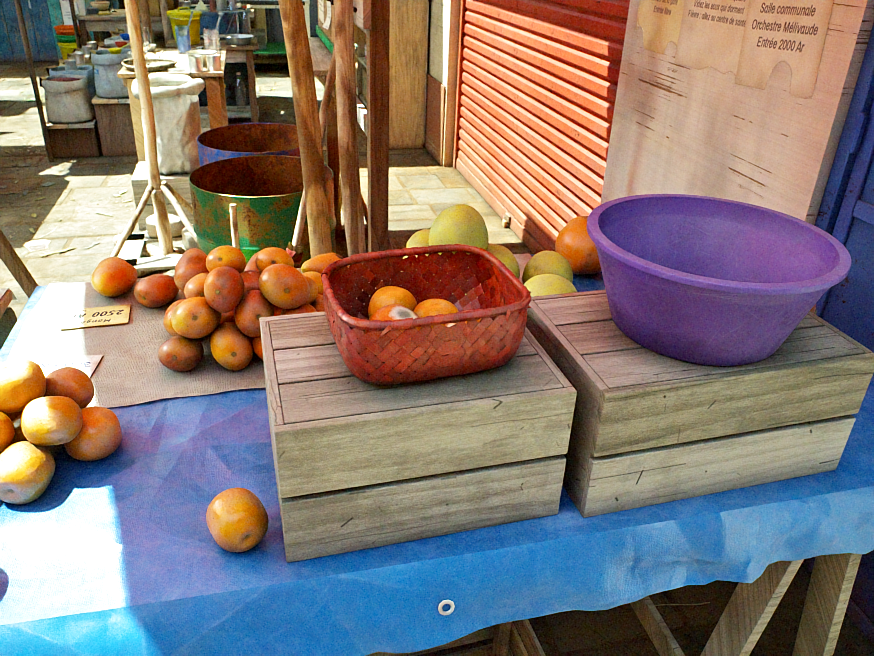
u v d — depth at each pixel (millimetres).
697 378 899
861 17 1497
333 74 2212
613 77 2748
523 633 1418
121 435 1039
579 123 3092
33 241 3628
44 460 939
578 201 3166
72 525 907
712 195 2061
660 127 2298
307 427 782
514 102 3855
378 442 818
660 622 1423
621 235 1079
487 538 917
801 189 1714
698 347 903
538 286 1350
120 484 978
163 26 5931
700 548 964
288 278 1174
